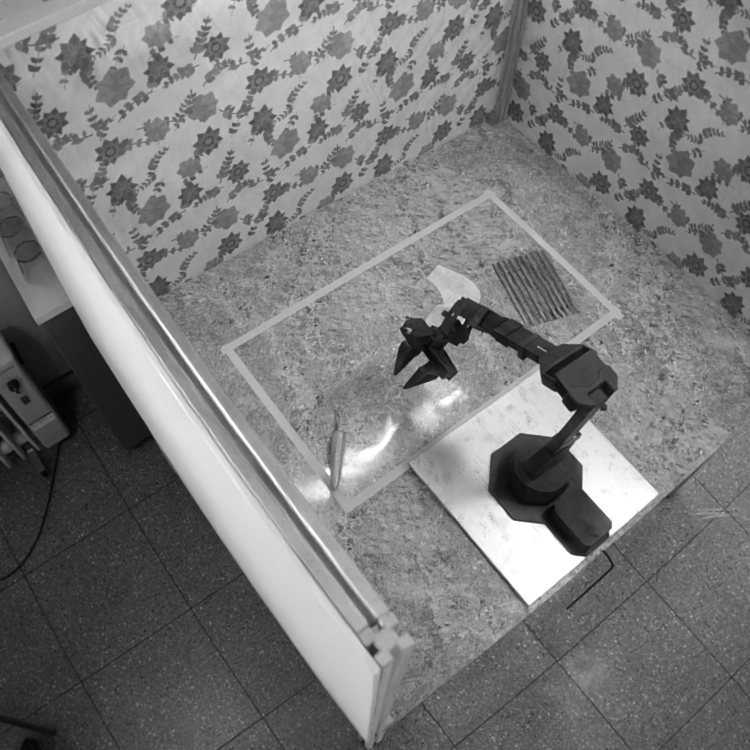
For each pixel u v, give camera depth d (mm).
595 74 1830
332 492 1626
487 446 1675
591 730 2116
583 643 2247
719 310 1897
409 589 1524
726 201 1705
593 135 1960
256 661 2200
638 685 2183
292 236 1978
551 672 2202
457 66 1941
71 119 1330
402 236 1986
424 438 1696
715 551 2400
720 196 1712
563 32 1837
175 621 2251
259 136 1682
